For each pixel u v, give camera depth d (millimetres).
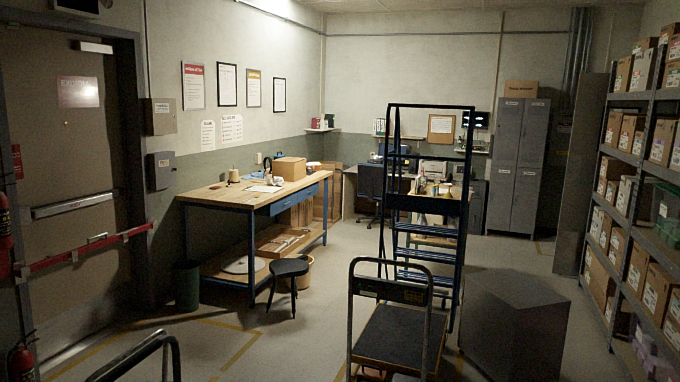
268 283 4114
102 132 3066
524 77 5676
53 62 2677
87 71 2906
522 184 5501
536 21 5513
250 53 4515
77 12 2578
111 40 3061
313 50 6043
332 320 3472
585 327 3489
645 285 2661
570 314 3697
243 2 4247
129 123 3199
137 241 3388
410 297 2116
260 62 4723
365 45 6276
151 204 3379
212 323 3368
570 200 4325
